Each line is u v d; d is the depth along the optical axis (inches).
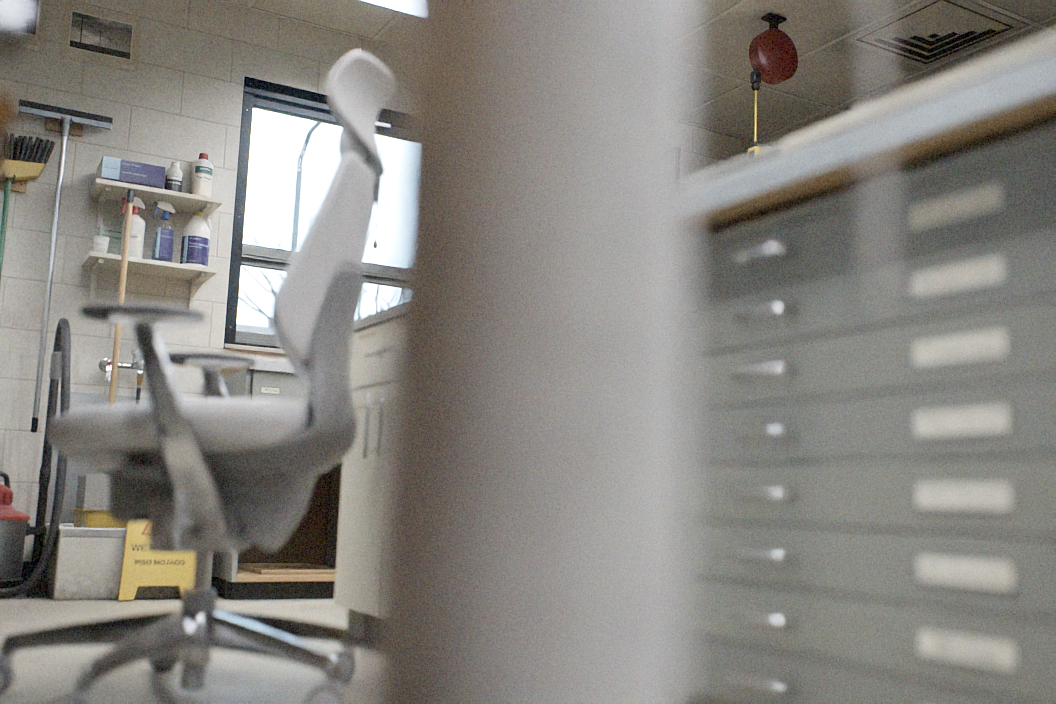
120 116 175.47
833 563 55.08
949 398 49.81
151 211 176.35
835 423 55.95
